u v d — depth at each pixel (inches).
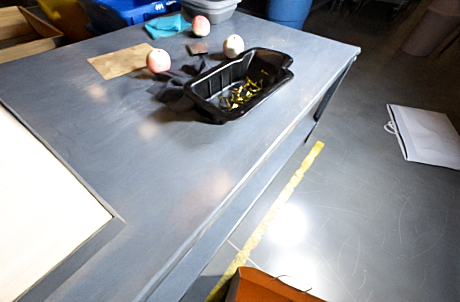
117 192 15.56
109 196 15.33
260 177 35.69
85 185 11.55
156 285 12.76
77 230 9.05
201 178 16.55
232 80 24.37
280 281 23.53
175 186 16.02
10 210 6.39
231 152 18.34
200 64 25.16
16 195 6.28
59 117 20.63
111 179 16.26
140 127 20.05
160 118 20.95
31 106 21.53
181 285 25.37
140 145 18.59
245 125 20.61
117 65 27.23
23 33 72.18
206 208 14.94
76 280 11.99
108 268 12.38
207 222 14.45
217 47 31.53
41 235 7.73
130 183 16.08
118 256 12.79
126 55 29.03
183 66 26.25
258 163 17.73
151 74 26.17
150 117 21.00
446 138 51.90
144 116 21.08
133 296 11.55
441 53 83.34
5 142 5.45
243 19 39.36
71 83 24.38
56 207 7.58
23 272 8.02
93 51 29.52
